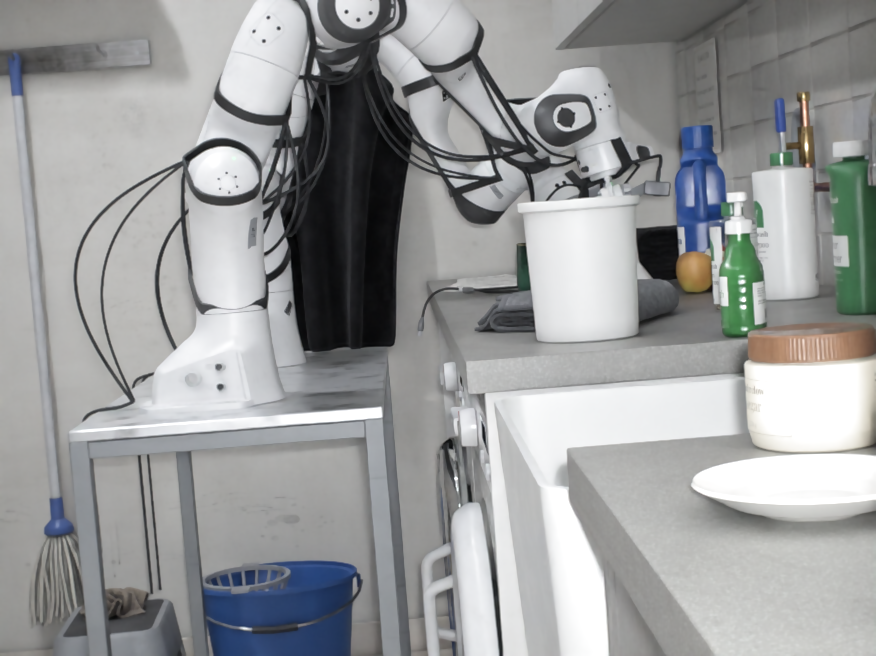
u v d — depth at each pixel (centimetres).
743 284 168.3
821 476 81.8
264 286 226.5
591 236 175.5
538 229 178.0
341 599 335.2
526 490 127.2
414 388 358.6
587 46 344.3
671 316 204.6
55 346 355.2
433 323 357.5
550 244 177.0
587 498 93.0
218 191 213.9
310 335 346.7
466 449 253.4
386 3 222.6
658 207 357.0
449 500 247.0
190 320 355.7
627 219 177.8
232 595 328.9
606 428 164.3
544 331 179.9
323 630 332.6
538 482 112.8
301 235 344.5
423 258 356.2
